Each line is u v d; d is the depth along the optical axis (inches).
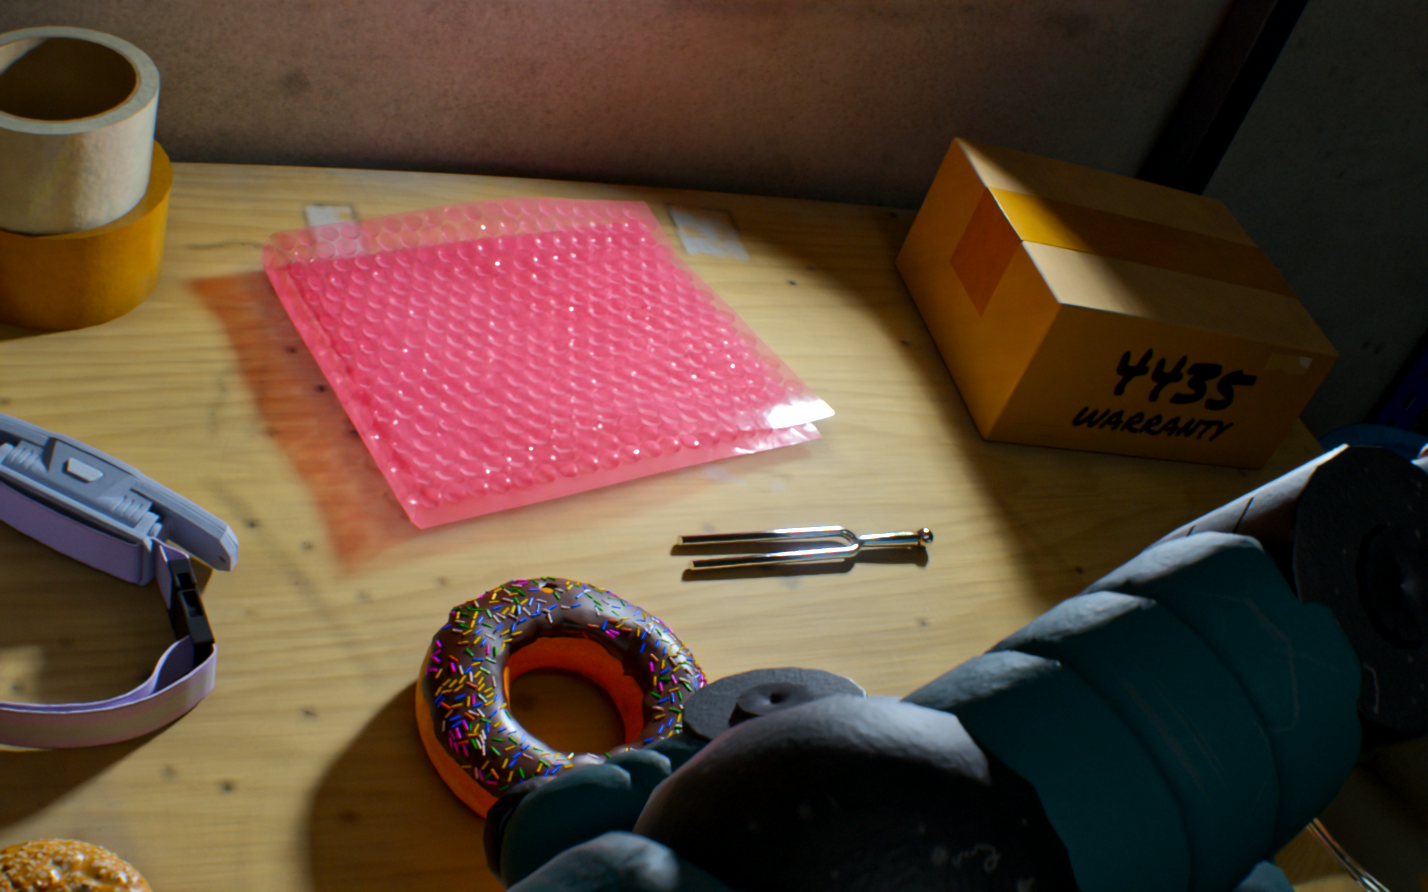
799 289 29.51
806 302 29.22
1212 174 35.21
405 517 21.09
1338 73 36.71
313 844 16.42
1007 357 26.92
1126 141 35.80
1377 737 2.63
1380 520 2.77
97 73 21.67
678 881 2.04
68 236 20.37
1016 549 25.34
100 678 17.03
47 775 15.68
